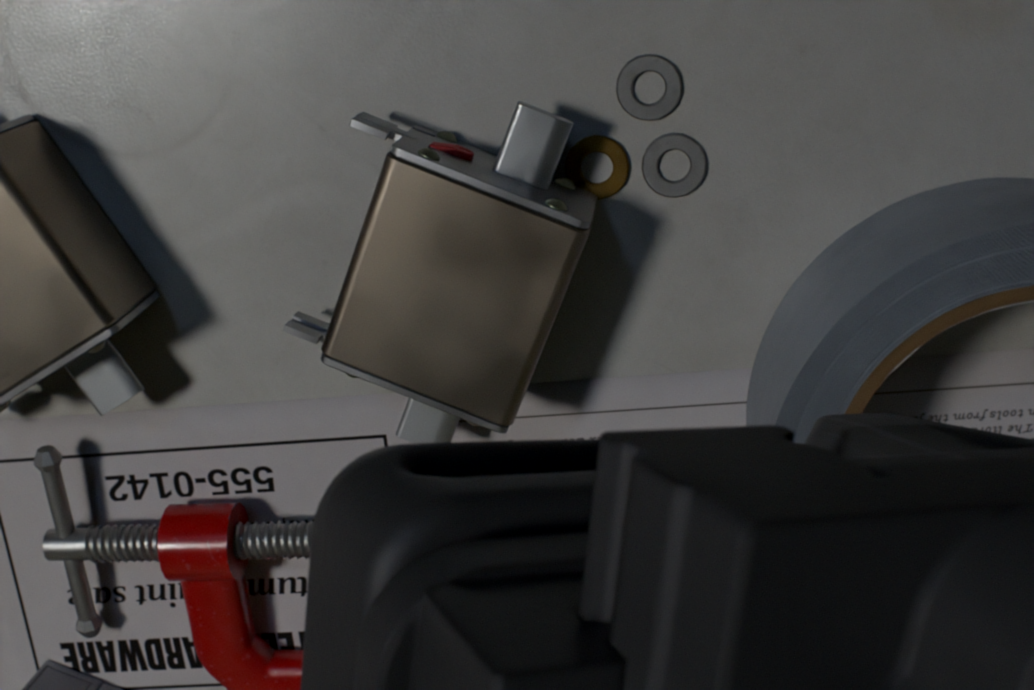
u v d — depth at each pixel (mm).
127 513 331
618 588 50
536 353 275
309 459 321
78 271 281
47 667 344
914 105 281
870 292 250
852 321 252
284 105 294
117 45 293
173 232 306
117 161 301
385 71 289
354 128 294
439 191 266
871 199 289
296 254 305
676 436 52
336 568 63
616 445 51
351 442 319
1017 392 300
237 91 294
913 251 253
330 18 286
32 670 349
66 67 295
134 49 293
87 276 283
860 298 251
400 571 57
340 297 277
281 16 287
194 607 323
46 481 315
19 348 286
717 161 289
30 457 328
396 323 276
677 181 290
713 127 287
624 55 283
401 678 55
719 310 300
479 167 275
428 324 276
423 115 292
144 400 320
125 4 290
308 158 297
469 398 280
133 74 294
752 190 290
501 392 278
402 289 274
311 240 303
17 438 327
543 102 288
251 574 333
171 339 315
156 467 326
